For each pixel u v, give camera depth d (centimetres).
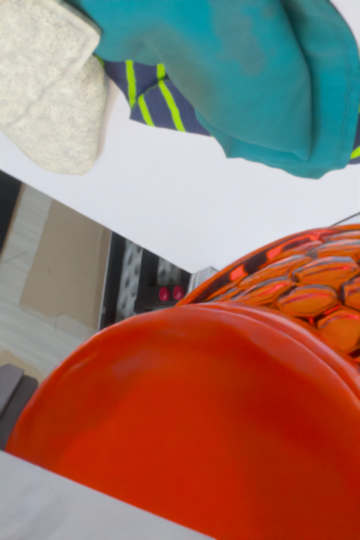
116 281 222.3
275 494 8.3
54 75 57.6
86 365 8.9
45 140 66.4
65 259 231.9
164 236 84.2
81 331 231.2
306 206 69.9
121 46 55.1
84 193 81.6
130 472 8.7
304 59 50.9
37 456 8.9
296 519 8.3
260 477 8.4
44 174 80.8
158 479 8.6
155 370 8.6
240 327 8.5
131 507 5.3
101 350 8.8
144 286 210.3
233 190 71.6
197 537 5.3
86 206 84.1
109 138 70.8
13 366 10.8
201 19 49.5
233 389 8.4
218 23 49.3
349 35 50.1
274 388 8.4
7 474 5.2
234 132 54.2
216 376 8.5
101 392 8.8
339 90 54.0
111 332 8.9
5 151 79.2
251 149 57.4
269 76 51.5
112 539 5.0
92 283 234.2
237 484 8.4
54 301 229.1
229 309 9.3
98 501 5.2
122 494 8.7
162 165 71.9
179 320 8.7
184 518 8.5
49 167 73.3
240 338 8.5
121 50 55.9
